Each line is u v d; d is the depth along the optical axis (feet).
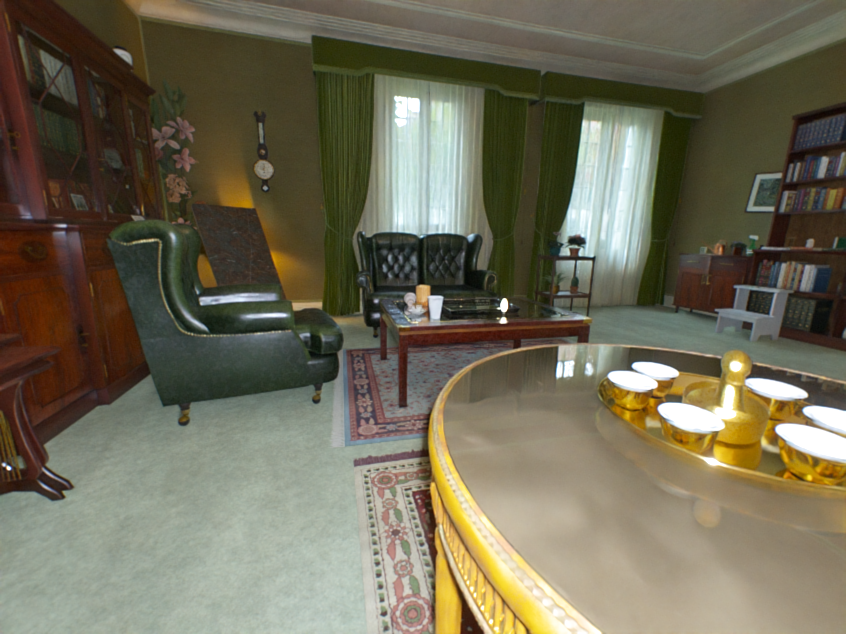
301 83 12.386
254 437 5.577
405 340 6.326
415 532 3.824
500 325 6.722
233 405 6.594
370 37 12.238
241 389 5.911
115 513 4.064
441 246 12.629
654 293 17.277
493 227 14.569
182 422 5.792
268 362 5.974
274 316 5.688
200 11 11.106
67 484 4.386
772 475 1.386
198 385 5.648
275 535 3.789
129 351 7.278
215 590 3.212
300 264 13.552
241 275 11.560
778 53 12.963
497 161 14.150
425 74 12.617
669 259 17.483
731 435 1.558
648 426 1.719
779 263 12.382
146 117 9.457
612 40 12.434
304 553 3.583
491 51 13.055
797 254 12.692
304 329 6.528
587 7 10.713
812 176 11.786
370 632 2.872
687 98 15.365
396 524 3.924
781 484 1.266
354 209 13.149
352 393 7.122
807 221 12.415
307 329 6.548
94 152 7.068
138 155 9.304
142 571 3.386
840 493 1.236
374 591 3.193
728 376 1.491
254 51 11.882
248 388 5.950
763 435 1.670
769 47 12.742
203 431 5.724
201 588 3.230
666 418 1.547
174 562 3.476
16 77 5.432
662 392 2.000
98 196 7.132
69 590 3.214
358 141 12.895
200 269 12.762
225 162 12.298
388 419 6.143
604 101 14.469
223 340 5.669
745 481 1.326
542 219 15.146
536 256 15.333
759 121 13.780
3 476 4.075
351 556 3.557
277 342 5.983
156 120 10.454
